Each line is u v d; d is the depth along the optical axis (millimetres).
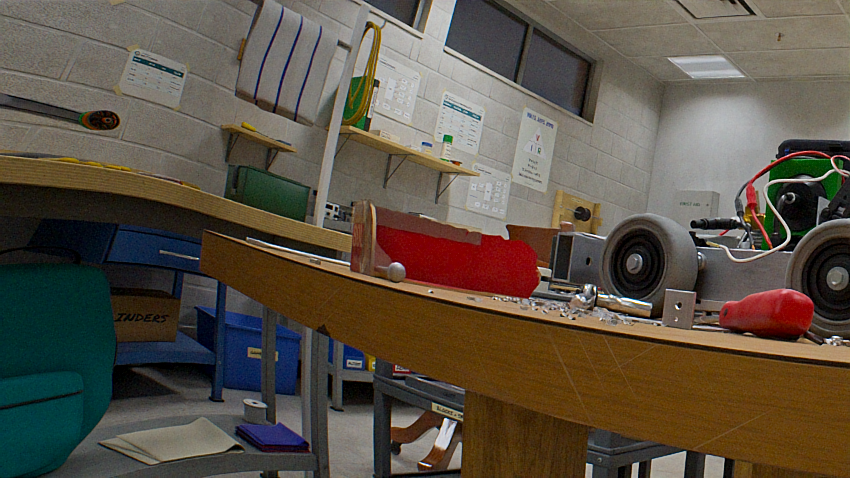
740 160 6526
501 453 460
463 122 4433
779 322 428
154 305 1879
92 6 1987
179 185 1003
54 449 910
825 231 591
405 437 2260
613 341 276
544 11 5197
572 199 5591
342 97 1710
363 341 338
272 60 1431
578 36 5630
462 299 367
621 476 1799
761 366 250
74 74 1950
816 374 242
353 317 346
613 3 5174
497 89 4747
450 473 1741
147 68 2155
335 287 359
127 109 2091
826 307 580
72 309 955
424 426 2273
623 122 6318
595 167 5925
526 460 451
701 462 1637
